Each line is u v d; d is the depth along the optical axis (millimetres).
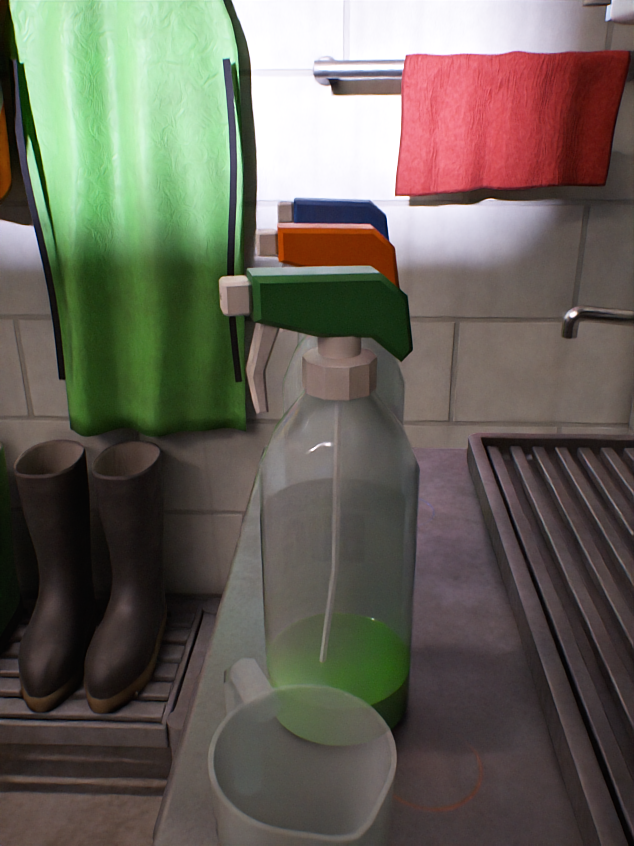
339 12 1198
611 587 534
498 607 550
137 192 1229
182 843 378
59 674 1331
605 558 593
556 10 1182
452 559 607
